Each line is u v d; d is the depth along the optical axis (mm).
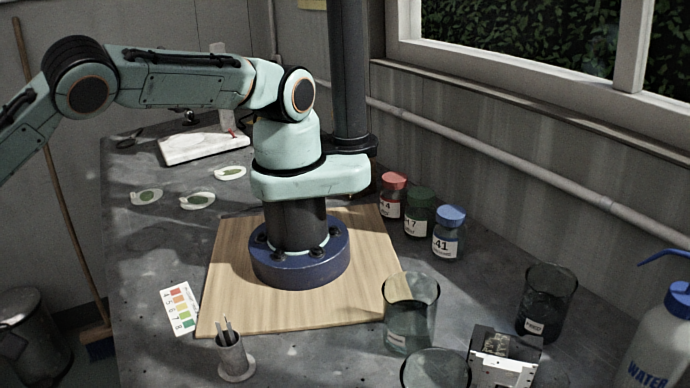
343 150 647
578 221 614
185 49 1588
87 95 336
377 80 1002
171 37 1540
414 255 733
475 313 596
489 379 454
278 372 516
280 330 577
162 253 760
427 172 931
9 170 334
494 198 771
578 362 488
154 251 766
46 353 1384
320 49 1207
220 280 673
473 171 802
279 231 644
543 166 651
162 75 401
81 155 1504
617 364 473
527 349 459
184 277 696
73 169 1504
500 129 713
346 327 587
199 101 464
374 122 1066
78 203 1559
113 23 1398
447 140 845
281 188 593
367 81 1040
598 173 562
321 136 703
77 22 1323
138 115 1581
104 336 1536
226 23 1636
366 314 596
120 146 1278
